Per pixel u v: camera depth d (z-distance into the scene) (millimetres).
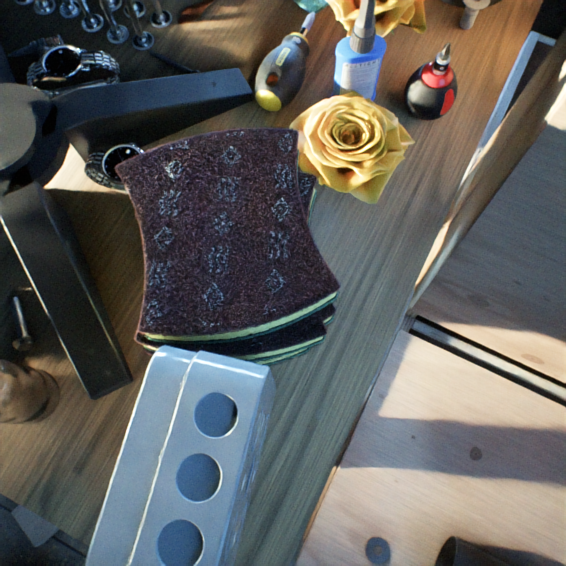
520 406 795
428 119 430
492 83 452
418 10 439
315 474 354
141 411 252
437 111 419
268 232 302
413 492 759
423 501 755
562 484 760
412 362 819
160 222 306
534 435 782
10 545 1065
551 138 415
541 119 440
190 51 468
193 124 440
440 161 429
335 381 373
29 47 462
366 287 395
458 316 741
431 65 403
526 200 486
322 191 422
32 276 357
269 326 300
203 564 228
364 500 757
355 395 370
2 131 369
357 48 381
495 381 808
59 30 478
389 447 779
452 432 785
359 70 401
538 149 430
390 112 406
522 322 674
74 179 429
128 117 397
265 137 322
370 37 373
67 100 386
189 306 289
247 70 461
